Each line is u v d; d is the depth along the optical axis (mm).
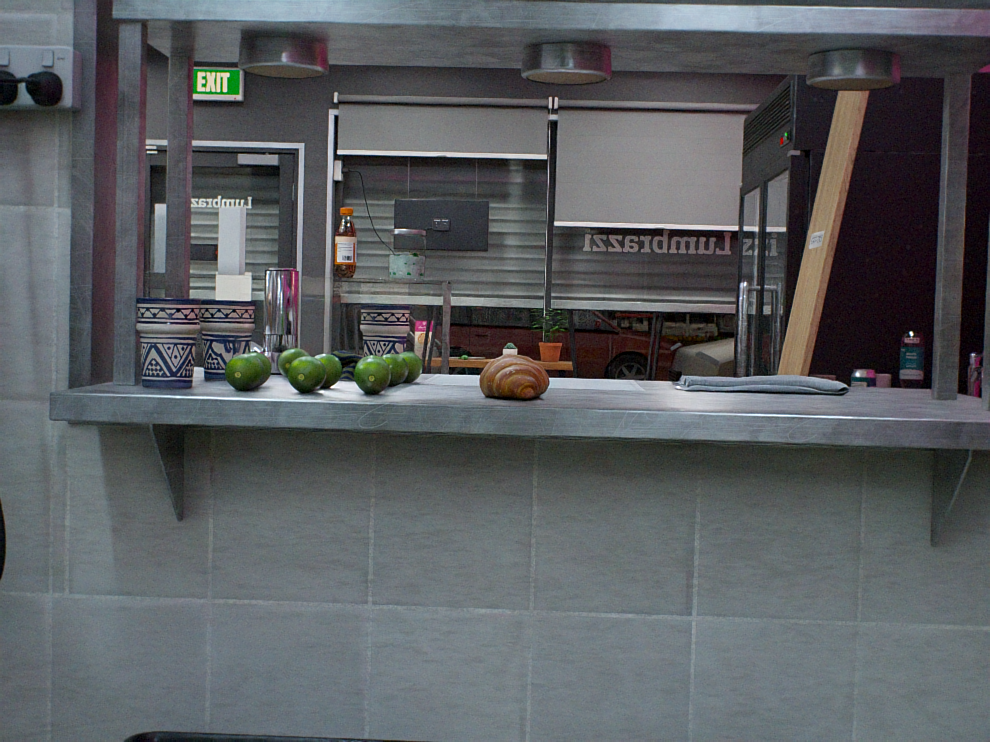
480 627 1828
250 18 1796
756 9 1773
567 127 8232
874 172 4512
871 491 1803
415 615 1831
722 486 1809
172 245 2069
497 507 1821
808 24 1771
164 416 1660
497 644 1829
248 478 1831
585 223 8239
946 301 2032
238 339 2013
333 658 1837
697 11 1775
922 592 1806
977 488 1798
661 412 1639
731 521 1811
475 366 8006
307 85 8290
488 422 1647
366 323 2245
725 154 8205
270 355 2216
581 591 1822
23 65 1774
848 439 1633
